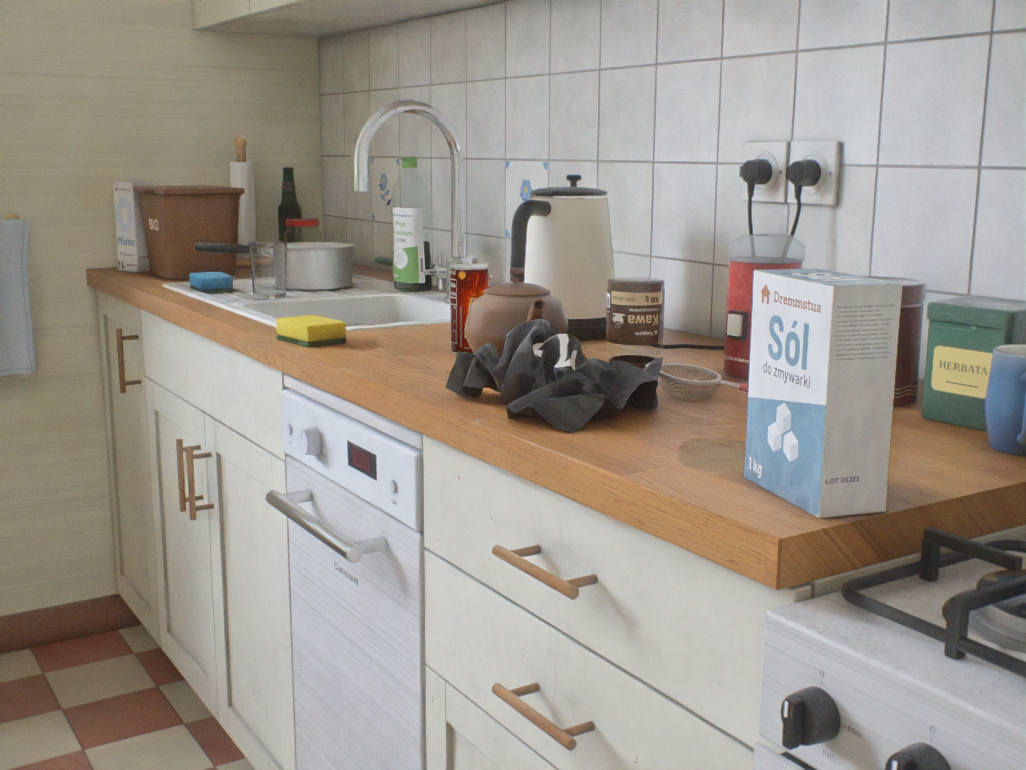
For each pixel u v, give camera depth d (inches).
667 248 72.28
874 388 34.79
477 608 50.67
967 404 46.66
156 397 92.84
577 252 67.13
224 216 98.04
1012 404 42.06
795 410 36.06
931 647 30.82
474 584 50.67
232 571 81.44
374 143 105.84
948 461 41.83
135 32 105.27
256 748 79.87
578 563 43.53
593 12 76.21
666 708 39.83
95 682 102.43
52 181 103.70
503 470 47.54
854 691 30.60
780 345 36.71
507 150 86.82
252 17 96.92
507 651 48.80
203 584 86.85
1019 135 51.17
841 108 59.46
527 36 83.01
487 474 48.70
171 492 93.11
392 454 55.88
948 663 29.86
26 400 105.75
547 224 67.30
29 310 101.70
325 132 114.93
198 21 105.99
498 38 86.28
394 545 57.13
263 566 75.62
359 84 107.21
